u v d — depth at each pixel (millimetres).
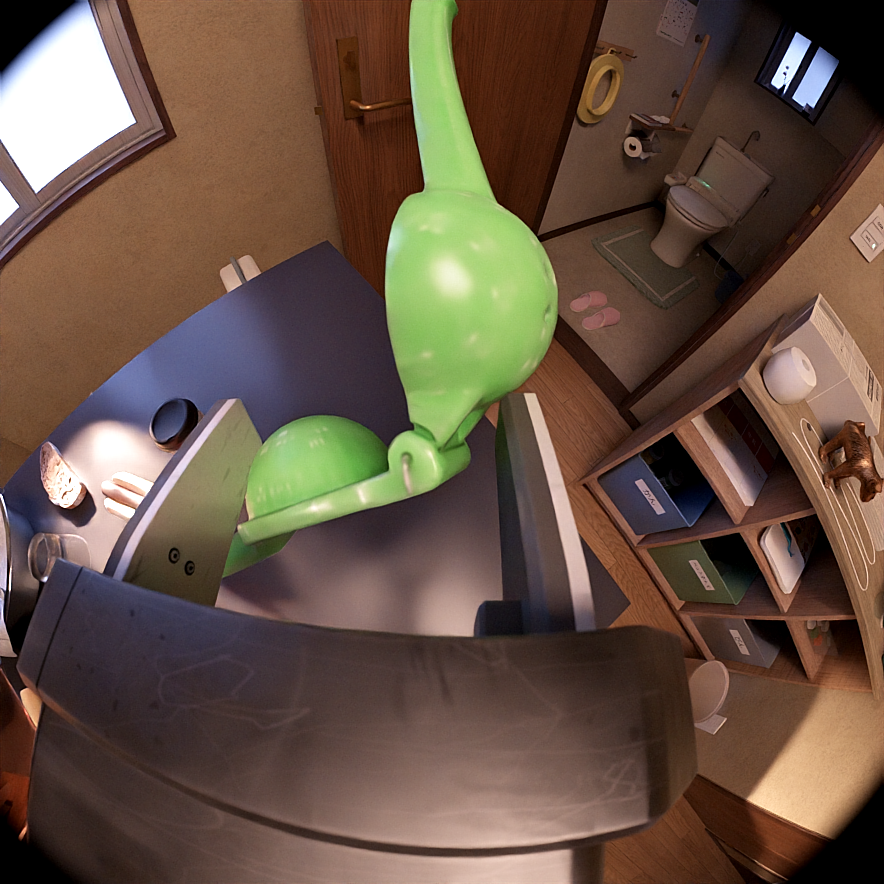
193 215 652
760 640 797
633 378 1413
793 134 767
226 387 462
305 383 467
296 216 854
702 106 1103
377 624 369
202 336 493
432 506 417
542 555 51
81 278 547
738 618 725
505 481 77
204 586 73
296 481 88
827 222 335
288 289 526
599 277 1623
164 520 62
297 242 935
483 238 62
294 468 89
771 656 693
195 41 291
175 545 65
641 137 1135
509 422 78
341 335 495
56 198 382
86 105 274
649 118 1039
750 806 331
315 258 552
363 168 630
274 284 530
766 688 631
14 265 373
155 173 495
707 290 1685
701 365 885
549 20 405
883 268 258
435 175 78
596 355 1439
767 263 533
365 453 98
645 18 527
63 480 388
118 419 440
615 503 1128
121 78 279
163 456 424
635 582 1121
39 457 410
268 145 617
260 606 368
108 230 517
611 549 1163
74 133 304
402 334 68
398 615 373
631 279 1625
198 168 558
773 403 454
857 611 325
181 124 440
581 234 1748
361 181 658
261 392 461
